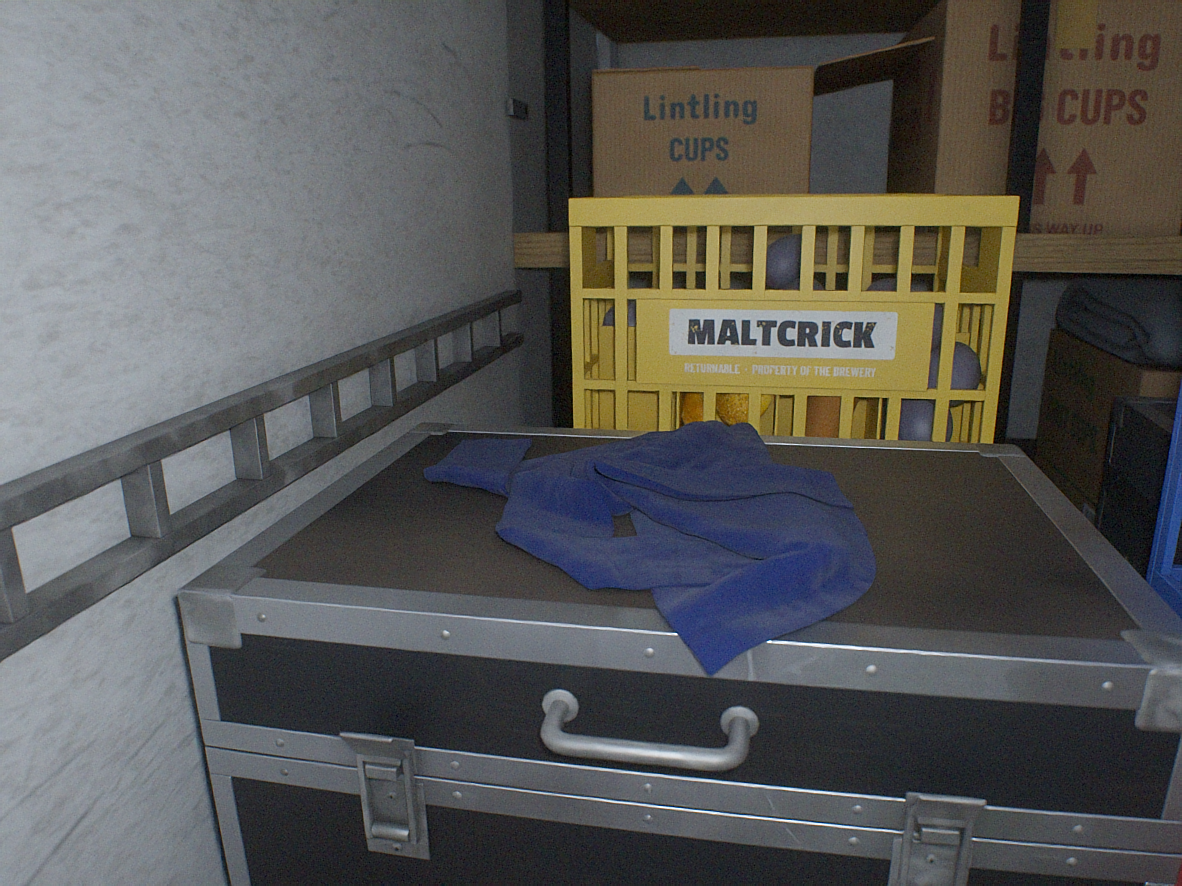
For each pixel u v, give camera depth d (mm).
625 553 497
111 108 478
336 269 743
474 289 1085
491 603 450
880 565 488
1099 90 1068
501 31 1137
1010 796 406
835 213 767
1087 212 1110
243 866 519
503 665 442
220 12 567
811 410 854
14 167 417
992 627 416
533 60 1390
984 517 556
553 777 454
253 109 612
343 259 754
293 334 681
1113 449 1039
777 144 1162
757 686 417
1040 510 565
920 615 430
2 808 424
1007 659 387
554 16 1150
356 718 470
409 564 502
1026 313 1862
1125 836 399
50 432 449
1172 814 392
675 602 434
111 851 501
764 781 431
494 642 438
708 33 1769
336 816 493
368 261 800
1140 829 397
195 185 555
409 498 610
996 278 760
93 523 482
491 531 549
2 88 406
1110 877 407
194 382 565
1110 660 381
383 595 461
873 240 1042
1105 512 1055
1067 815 402
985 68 1086
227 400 587
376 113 800
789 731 420
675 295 819
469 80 1031
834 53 1802
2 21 403
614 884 467
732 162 1180
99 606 489
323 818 496
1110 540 1033
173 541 518
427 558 509
